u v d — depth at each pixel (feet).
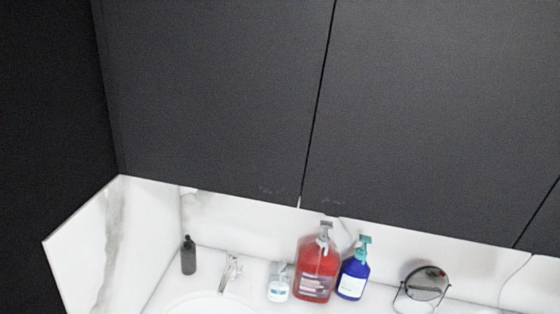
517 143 2.098
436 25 1.858
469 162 2.217
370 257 4.295
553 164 2.121
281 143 2.407
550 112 1.972
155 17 2.123
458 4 1.790
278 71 2.150
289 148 2.415
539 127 2.026
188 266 4.188
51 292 2.277
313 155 2.407
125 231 3.093
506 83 1.938
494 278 4.096
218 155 2.560
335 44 2.005
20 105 1.783
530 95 1.947
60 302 2.389
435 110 2.090
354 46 1.991
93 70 2.312
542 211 2.296
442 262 4.121
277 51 2.088
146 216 3.478
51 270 2.240
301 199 2.622
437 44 1.904
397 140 2.234
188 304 4.128
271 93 2.233
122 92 2.440
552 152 2.085
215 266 4.463
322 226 3.640
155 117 2.494
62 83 2.051
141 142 2.634
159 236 3.915
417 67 1.984
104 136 2.569
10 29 1.651
